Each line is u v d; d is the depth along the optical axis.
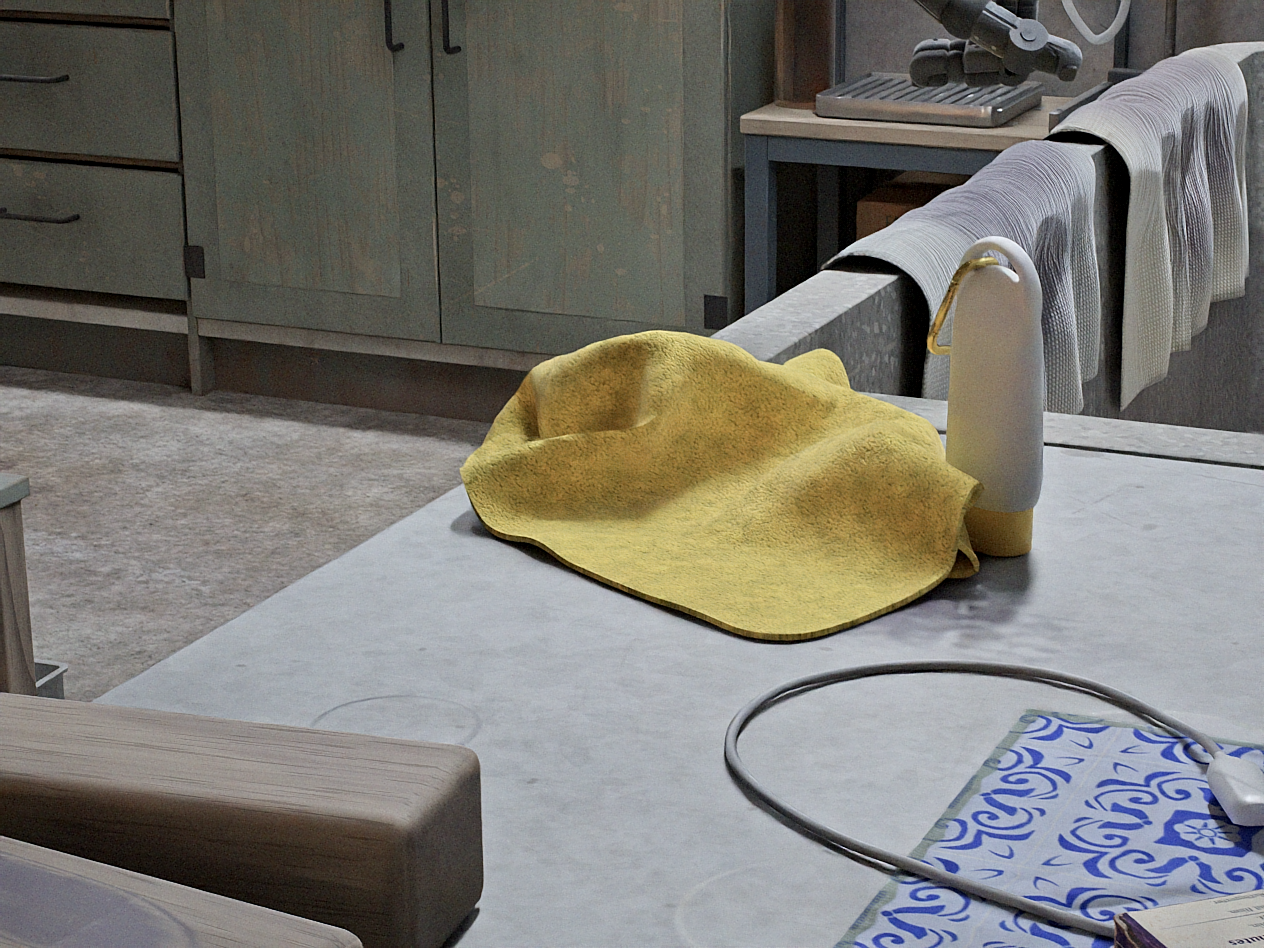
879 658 0.892
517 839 0.763
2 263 4.485
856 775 0.803
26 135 4.395
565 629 0.921
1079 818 0.769
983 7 1.210
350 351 4.281
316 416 4.303
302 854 0.676
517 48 3.989
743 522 0.996
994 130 3.687
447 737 0.833
